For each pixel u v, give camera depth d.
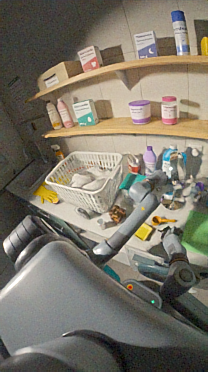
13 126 1.414
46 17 0.408
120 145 0.960
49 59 0.653
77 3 0.319
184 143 0.705
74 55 0.589
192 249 0.497
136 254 0.701
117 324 0.078
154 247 0.572
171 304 0.266
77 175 0.854
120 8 0.306
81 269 0.127
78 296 0.103
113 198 0.854
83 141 1.105
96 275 0.124
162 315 0.083
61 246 0.156
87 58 0.494
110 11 0.331
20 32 0.511
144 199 0.490
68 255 0.144
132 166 0.842
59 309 0.095
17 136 1.499
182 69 0.433
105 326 0.078
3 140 1.348
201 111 0.527
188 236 0.546
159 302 0.785
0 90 1.054
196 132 0.468
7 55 0.694
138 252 0.660
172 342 0.055
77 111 0.763
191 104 0.533
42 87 0.659
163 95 0.576
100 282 0.115
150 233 0.629
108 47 0.495
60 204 0.940
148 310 0.088
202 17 0.199
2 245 1.269
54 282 0.117
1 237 1.484
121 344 0.064
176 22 0.232
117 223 0.706
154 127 0.575
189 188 0.750
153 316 0.081
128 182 0.725
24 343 0.067
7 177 1.492
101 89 0.707
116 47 0.482
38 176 1.635
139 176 0.737
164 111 0.533
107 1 0.287
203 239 0.508
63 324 0.083
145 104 0.547
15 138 1.482
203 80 0.417
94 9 0.337
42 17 0.409
